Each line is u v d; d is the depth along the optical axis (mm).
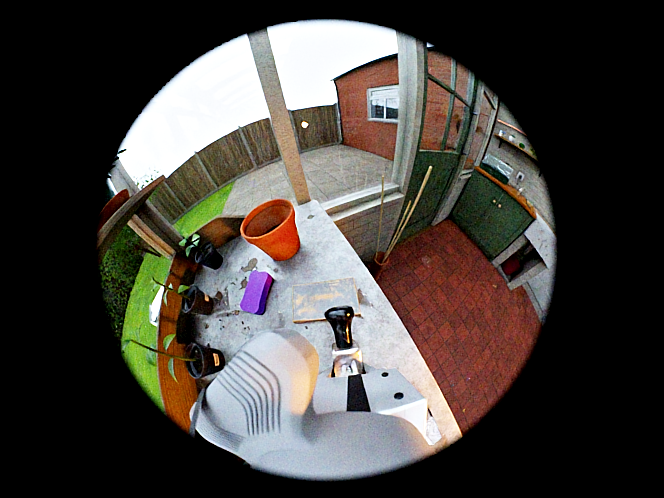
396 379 61
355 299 229
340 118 3518
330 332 219
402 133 439
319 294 244
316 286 255
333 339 211
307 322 235
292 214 256
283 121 263
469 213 1075
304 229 385
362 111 2572
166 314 171
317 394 59
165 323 155
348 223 703
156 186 141
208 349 167
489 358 400
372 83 1587
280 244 269
